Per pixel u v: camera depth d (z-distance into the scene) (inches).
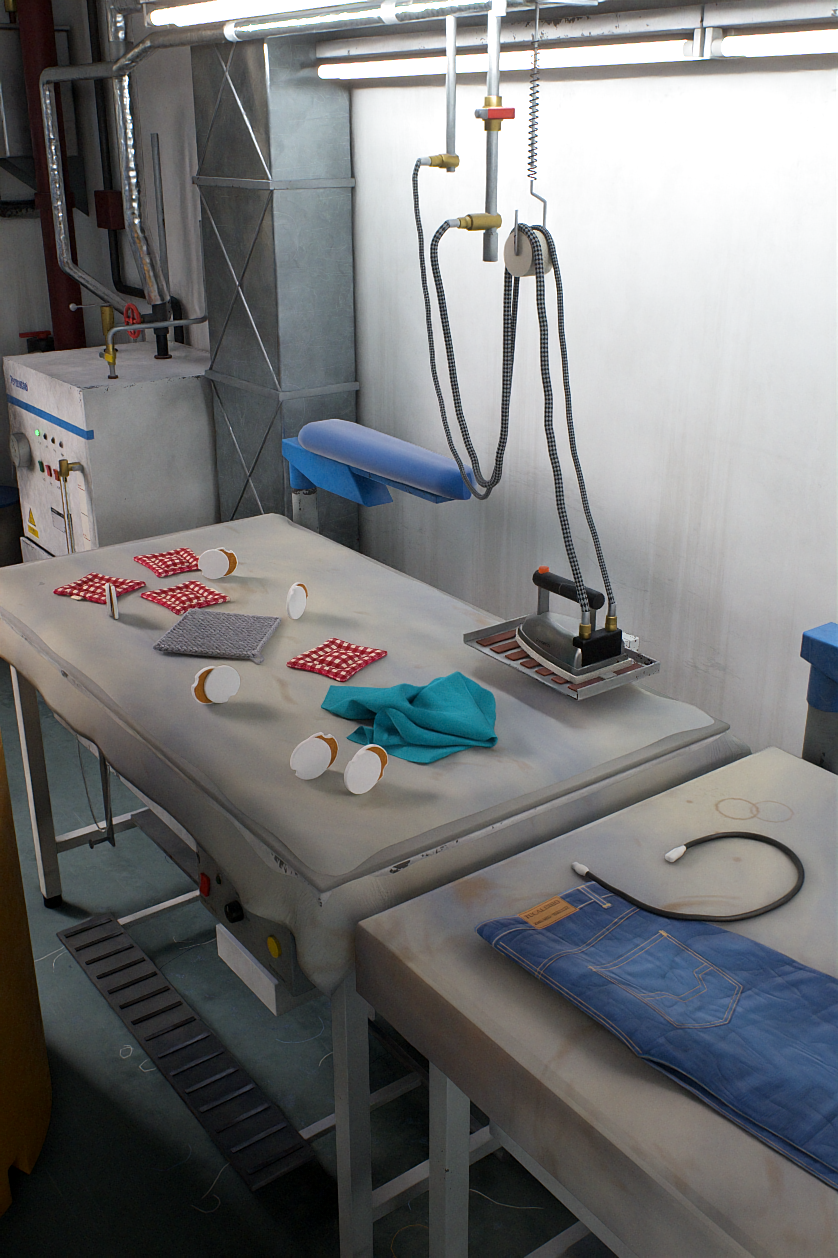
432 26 103.65
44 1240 83.33
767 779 73.27
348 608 99.62
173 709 82.04
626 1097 49.42
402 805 70.30
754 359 87.01
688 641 98.32
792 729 91.72
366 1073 72.96
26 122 164.97
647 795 76.38
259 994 95.75
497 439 111.99
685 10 80.23
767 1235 43.27
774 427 86.93
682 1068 49.86
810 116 79.22
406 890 66.44
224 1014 104.41
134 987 103.21
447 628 95.61
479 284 109.20
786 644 90.39
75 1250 82.58
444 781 73.22
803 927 59.80
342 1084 72.84
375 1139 91.50
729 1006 53.83
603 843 66.84
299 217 118.27
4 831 82.89
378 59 113.63
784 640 90.45
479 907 61.43
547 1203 86.02
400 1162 89.46
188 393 135.48
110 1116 93.72
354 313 126.01
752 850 66.14
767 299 85.01
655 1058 50.16
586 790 73.68
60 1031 102.53
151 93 150.83
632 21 83.91
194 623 94.93
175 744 77.36
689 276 90.04
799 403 84.79
